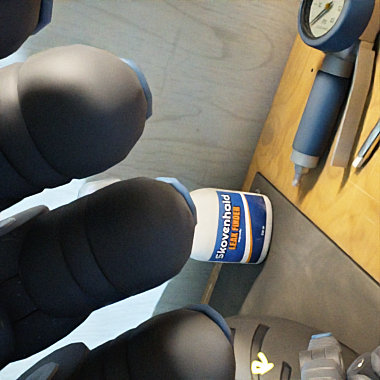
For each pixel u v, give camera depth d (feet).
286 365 1.398
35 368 0.348
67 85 0.241
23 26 0.193
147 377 0.288
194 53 2.001
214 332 0.305
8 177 0.259
